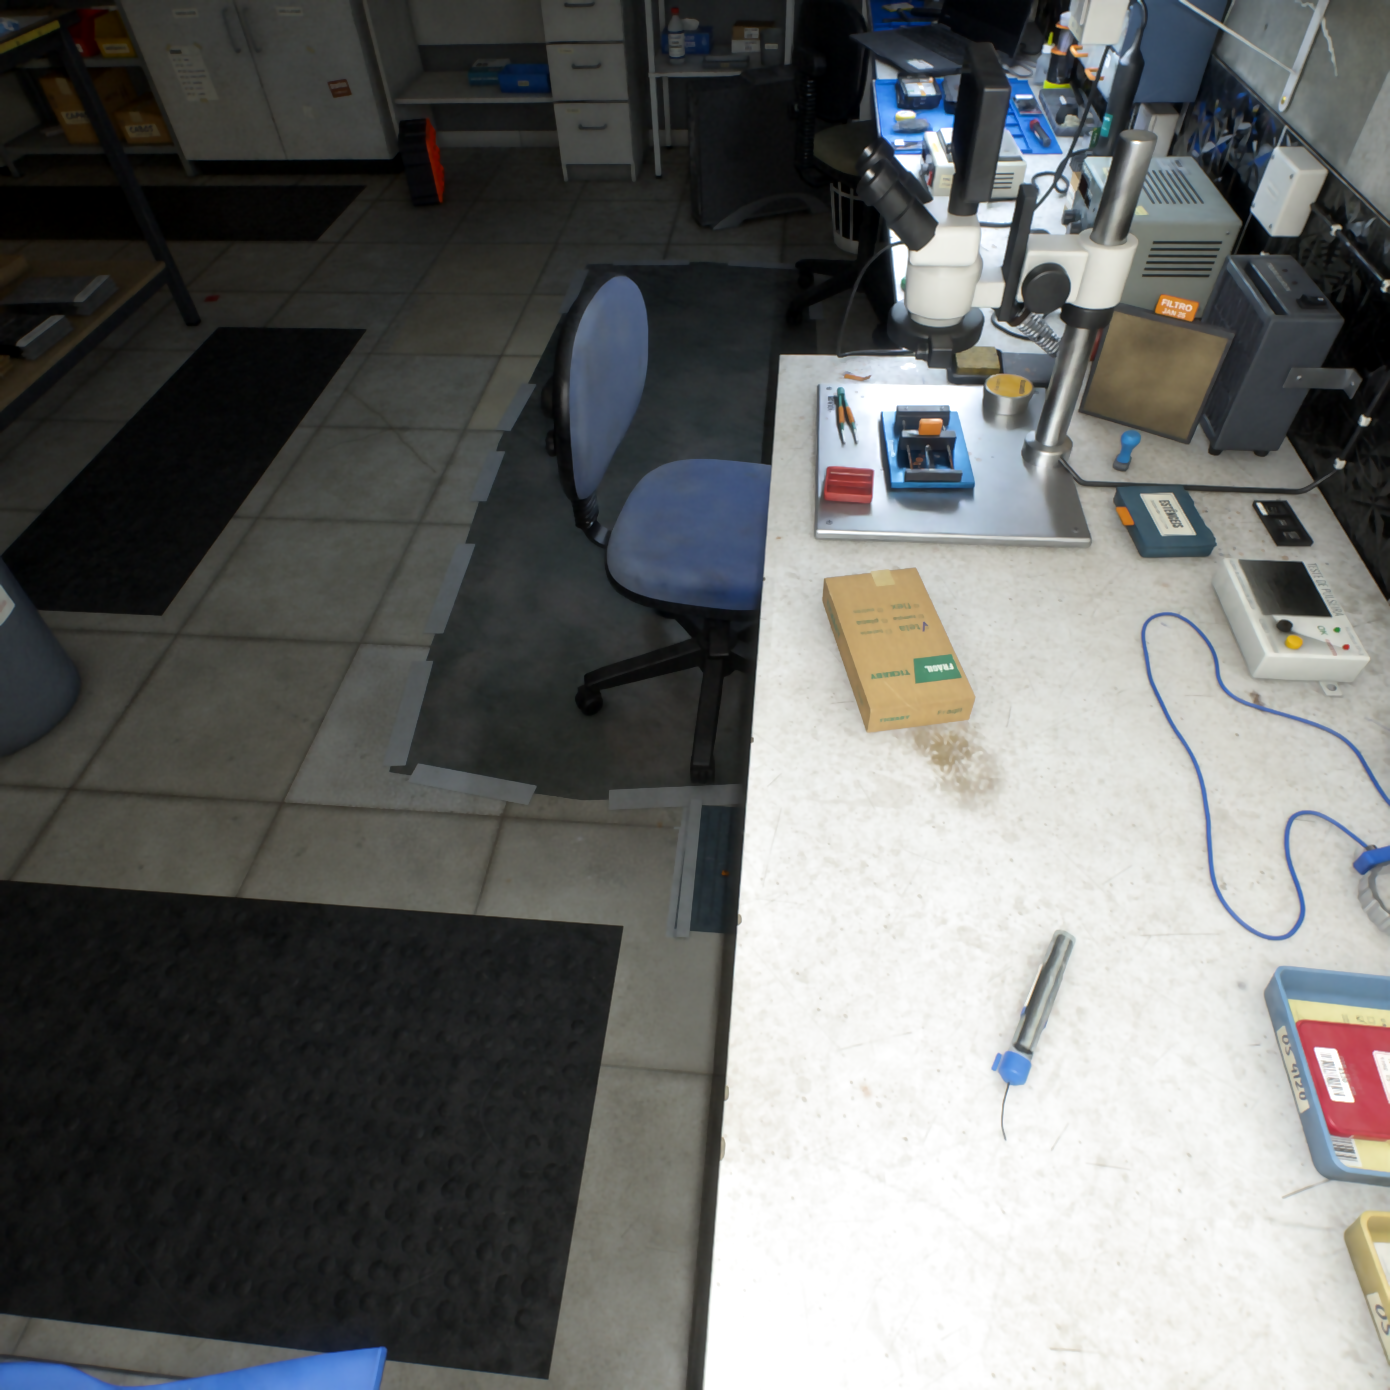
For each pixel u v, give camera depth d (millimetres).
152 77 3895
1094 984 612
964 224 808
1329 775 720
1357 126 952
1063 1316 489
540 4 3529
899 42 2156
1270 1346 477
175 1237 1277
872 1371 476
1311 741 744
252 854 1705
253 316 3228
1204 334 952
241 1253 1261
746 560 1526
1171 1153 541
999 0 2051
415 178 3785
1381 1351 474
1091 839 688
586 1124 1361
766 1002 612
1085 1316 489
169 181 4199
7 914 1633
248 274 3472
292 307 3266
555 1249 1251
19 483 2567
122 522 2419
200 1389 478
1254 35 1183
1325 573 880
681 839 1695
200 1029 1478
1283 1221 515
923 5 2457
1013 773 732
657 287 3271
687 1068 1413
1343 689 780
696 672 1981
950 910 653
